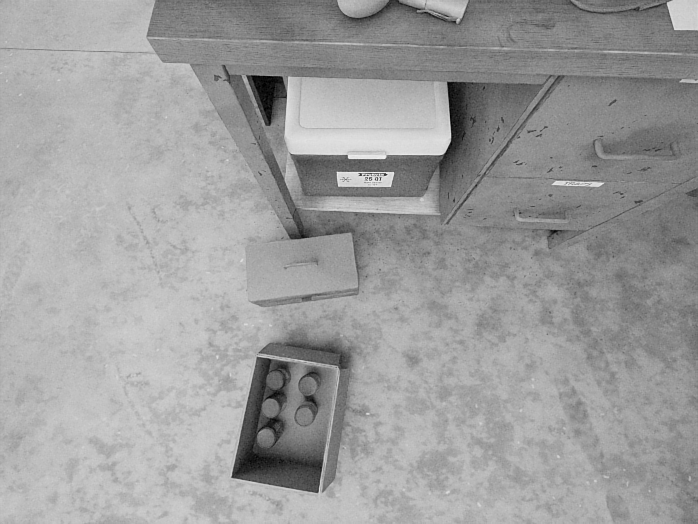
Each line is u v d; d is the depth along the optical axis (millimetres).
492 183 800
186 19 431
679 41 416
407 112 850
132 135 1422
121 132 1426
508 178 774
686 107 532
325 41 420
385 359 1184
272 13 432
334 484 1087
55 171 1382
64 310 1237
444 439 1118
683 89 497
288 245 1116
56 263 1282
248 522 1062
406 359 1183
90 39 1554
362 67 453
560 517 1059
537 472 1091
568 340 1195
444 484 1085
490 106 715
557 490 1078
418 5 420
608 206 893
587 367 1172
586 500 1070
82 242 1303
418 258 1276
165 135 1421
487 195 863
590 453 1104
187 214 1329
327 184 1062
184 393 1161
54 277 1269
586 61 428
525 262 1269
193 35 424
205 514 1069
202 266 1275
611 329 1204
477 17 428
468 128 856
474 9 431
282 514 1067
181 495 1083
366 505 1071
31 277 1269
